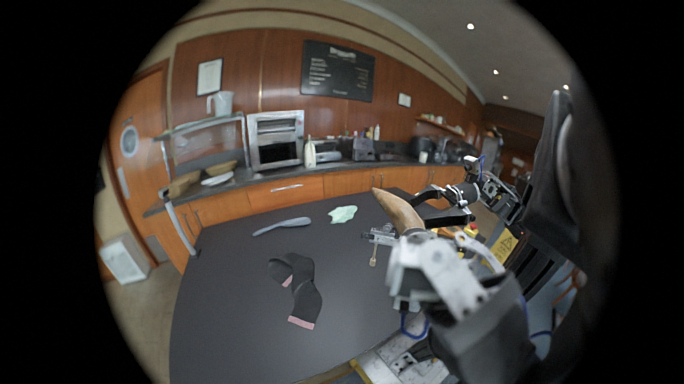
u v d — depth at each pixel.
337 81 1.182
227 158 0.961
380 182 1.281
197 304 0.256
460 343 0.055
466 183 0.284
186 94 0.476
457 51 1.253
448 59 1.573
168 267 0.839
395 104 1.672
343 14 0.711
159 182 0.641
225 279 0.370
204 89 0.565
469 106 2.625
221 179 0.713
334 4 0.586
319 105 1.250
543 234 0.072
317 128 1.370
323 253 0.545
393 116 1.756
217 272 0.382
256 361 0.198
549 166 0.060
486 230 2.038
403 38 1.140
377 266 0.509
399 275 0.105
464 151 2.218
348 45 0.983
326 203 0.892
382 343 0.458
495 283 0.079
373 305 0.380
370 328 0.320
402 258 0.103
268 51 0.694
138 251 0.514
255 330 0.266
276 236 0.599
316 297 0.385
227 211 0.705
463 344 0.054
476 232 0.623
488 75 1.521
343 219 0.736
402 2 0.563
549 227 0.064
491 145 3.674
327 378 0.560
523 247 0.113
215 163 0.909
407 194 1.108
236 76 0.684
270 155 0.985
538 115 1.657
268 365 0.200
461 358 0.051
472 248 0.103
